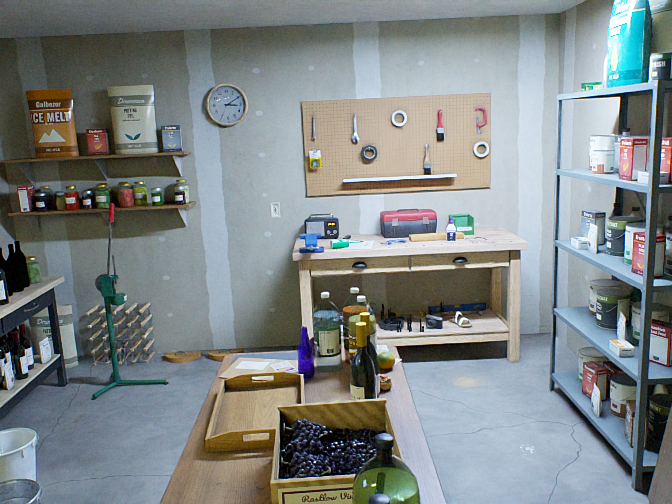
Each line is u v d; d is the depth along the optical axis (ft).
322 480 4.766
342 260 13.845
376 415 6.119
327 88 14.891
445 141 15.120
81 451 11.214
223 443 6.206
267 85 14.850
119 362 15.377
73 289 15.761
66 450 11.276
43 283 13.303
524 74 14.915
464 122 15.038
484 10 13.826
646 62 9.370
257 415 6.906
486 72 14.889
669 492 8.517
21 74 14.691
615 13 9.832
